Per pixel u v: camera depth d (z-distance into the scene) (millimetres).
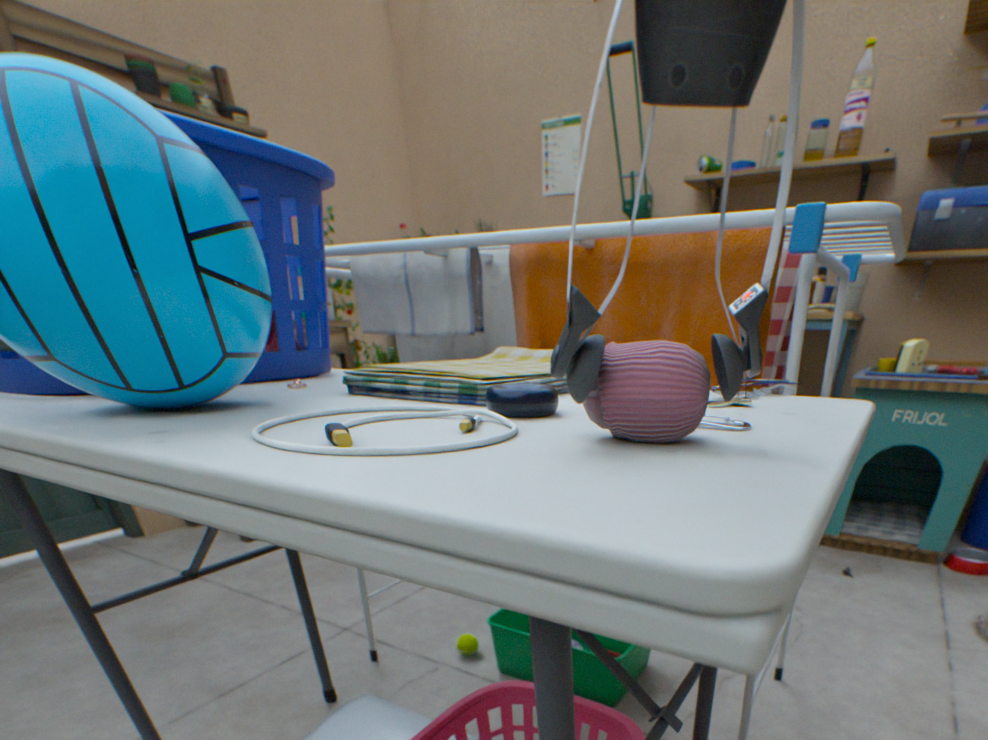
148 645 1545
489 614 1722
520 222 2785
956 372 1886
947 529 2010
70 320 365
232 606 1760
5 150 318
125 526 2296
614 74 2309
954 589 1907
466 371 534
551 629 294
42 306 357
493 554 216
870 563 2112
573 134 2484
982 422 1814
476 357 1034
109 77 1846
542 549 203
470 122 2675
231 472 284
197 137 529
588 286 766
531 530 205
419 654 1511
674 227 643
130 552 2167
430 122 2767
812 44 1985
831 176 2124
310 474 275
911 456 2415
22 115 320
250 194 775
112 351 387
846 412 486
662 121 2305
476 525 215
